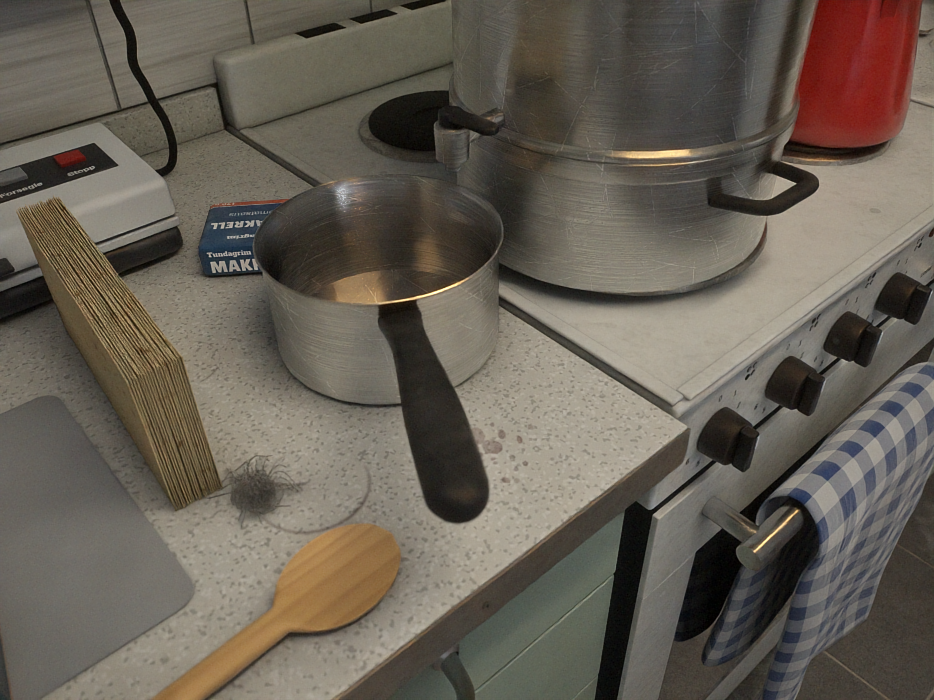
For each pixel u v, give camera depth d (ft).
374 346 1.574
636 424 1.631
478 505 1.054
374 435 1.619
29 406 1.694
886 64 2.367
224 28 2.641
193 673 1.170
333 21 2.893
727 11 1.515
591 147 1.688
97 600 1.324
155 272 2.095
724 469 2.036
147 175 2.037
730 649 2.623
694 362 1.779
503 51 1.674
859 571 2.571
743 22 1.541
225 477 1.505
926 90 2.961
